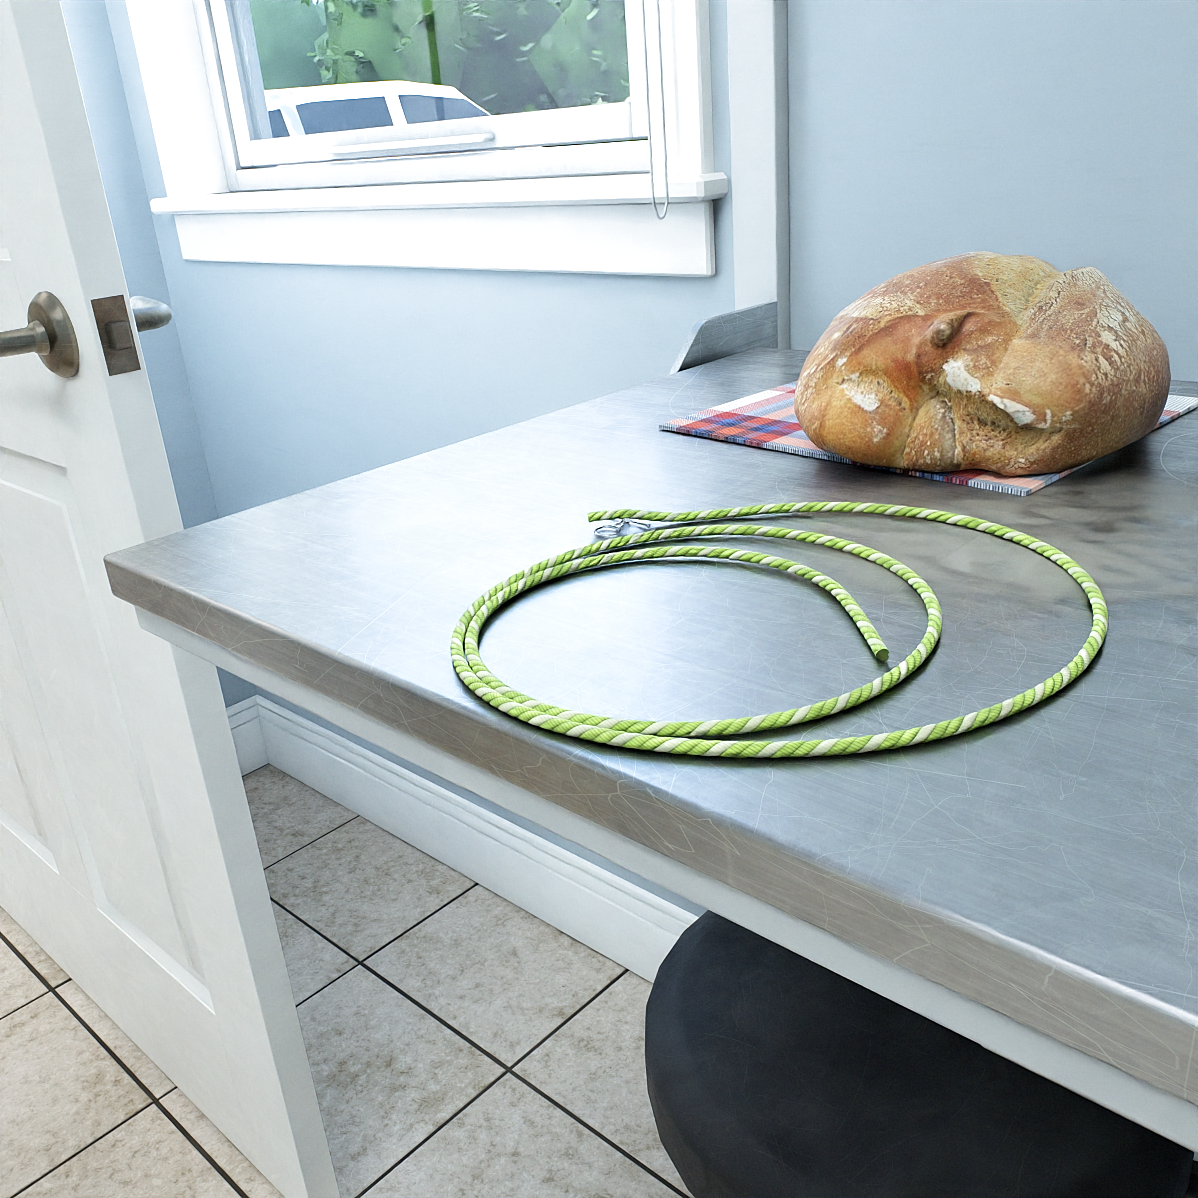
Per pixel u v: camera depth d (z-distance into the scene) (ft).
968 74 2.744
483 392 4.403
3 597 3.926
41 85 2.480
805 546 1.675
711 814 1.052
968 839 0.982
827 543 1.649
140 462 2.830
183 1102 4.486
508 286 4.104
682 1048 2.336
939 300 1.892
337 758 6.265
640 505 1.916
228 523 2.003
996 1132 2.079
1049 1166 2.008
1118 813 1.001
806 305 3.274
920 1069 2.225
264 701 6.728
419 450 4.824
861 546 1.607
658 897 4.727
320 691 1.509
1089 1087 0.886
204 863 3.393
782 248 3.219
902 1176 2.012
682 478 2.043
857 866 0.960
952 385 1.845
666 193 3.268
